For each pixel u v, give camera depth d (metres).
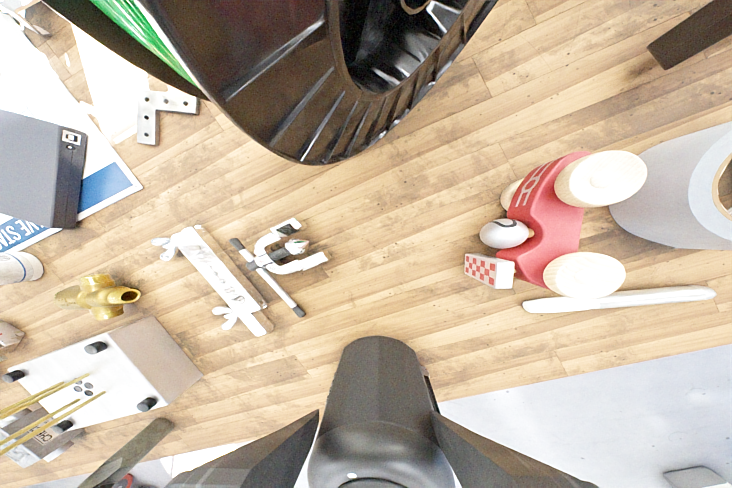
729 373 1.003
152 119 0.190
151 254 0.225
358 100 0.105
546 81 0.156
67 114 0.200
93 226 0.226
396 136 0.175
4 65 0.196
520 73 0.157
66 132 0.188
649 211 0.145
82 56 0.189
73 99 0.196
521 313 0.195
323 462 0.109
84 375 0.208
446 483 0.103
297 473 0.100
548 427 1.170
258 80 0.062
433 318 0.206
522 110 0.162
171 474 1.608
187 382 0.234
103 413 0.222
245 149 0.191
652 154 0.148
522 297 0.192
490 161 0.171
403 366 0.170
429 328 0.209
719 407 1.042
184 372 0.237
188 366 0.244
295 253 0.188
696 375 1.021
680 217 0.133
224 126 0.188
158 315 0.242
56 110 0.200
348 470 0.103
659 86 0.150
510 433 1.204
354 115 0.115
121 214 0.219
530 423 1.177
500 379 0.212
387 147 0.178
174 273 0.227
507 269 0.132
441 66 0.149
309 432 0.115
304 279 0.212
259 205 0.201
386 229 0.192
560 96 0.157
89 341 0.202
